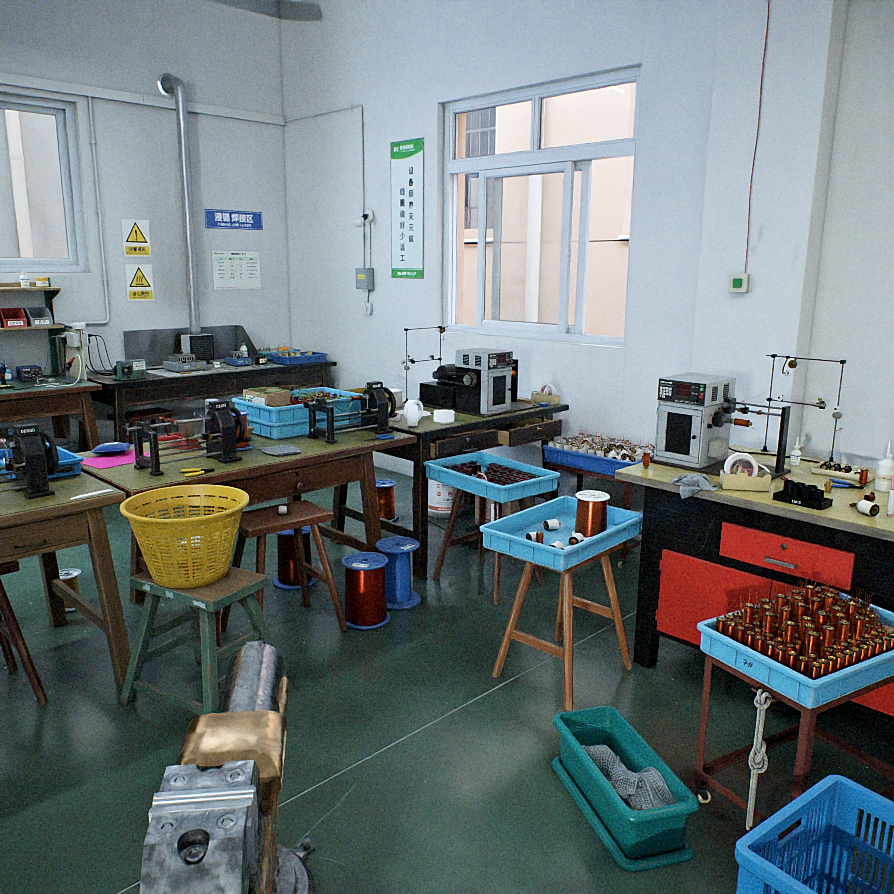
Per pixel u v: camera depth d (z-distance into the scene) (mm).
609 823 2145
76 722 2670
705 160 3875
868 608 2239
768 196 3531
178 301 5905
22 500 2674
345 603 3406
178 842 1376
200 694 2849
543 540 2910
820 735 2471
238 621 3433
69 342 5118
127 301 5637
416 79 5172
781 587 2613
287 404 3717
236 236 6150
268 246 6362
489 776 2405
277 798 1975
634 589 3809
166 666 3045
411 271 5471
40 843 2113
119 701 2789
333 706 2779
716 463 3048
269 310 6465
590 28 4213
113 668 2906
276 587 3797
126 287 5612
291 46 6052
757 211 3575
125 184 5494
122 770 2419
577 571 4028
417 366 5584
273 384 5823
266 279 6398
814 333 3632
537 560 2699
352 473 3552
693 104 3875
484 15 4700
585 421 4623
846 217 3463
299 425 3695
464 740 2587
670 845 2076
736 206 3640
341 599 3667
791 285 3518
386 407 3782
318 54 5839
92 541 2760
